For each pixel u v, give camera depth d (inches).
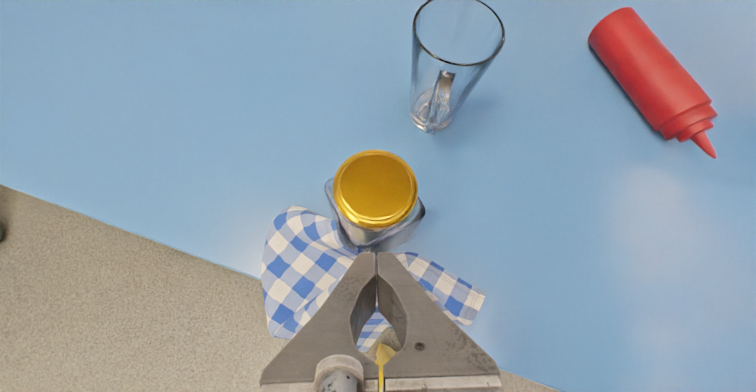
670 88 13.80
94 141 13.55
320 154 13.87
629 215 13.53
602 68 16.61
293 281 11.59
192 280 38.60
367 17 17.13
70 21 15.97
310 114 14.62
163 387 34.35
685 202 13.90
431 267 12.02
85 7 16.37
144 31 15.97
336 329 5.07
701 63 17.11
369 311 6.51
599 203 13.67
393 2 17.66
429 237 12.72
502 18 17.63
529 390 36.02
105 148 13.46
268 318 11.22
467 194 13.51
